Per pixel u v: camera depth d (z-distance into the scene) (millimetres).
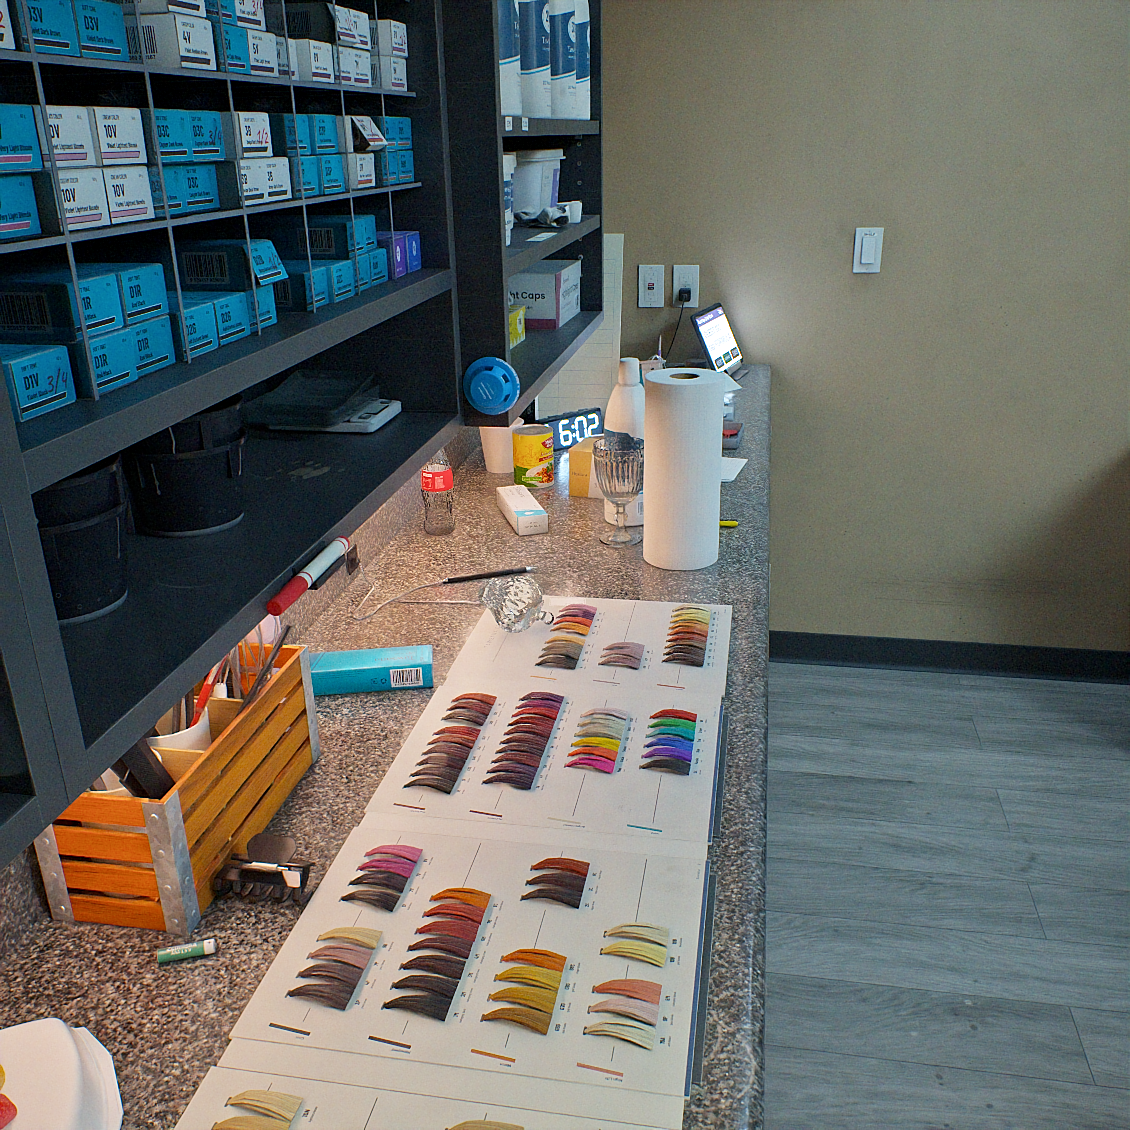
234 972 838
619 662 1293
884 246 2802
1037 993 2015
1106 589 3034
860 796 2619
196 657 691
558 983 807
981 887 2298
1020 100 2624
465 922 867
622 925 859
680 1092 720
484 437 2037
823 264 2845
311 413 1202
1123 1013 1966
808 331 2916
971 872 2345
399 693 1253
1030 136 2649
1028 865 2364
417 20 1115
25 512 522
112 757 604
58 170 587
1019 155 2668
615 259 2243
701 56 2712
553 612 1449
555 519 1808
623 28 2720
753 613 1438
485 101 1154
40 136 573
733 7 2659
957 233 2759
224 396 710
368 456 1105
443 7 1126
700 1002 798
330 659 1264
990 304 2809
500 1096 721
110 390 642
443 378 1255
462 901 903
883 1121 1762
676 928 868
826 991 2029
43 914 901
